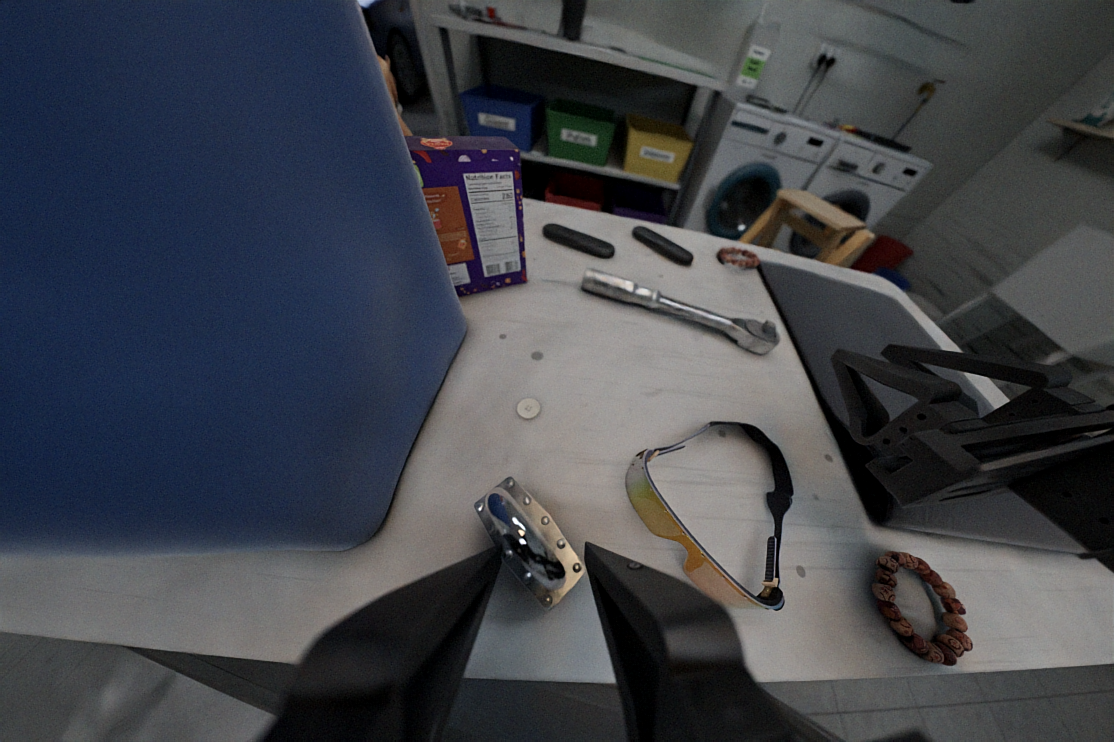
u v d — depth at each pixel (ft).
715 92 3.749
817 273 1.409
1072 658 0.551
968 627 0.561
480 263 0.857
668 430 0.743
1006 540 0.657
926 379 0.419
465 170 0.637
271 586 0.438
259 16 0.235
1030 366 0.432
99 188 0.167
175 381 0.208
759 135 4.017
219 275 0.239
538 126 4.973
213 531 0.243
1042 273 3.529
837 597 0.562
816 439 0.805
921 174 4.185
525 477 0.615
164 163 0.196
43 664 0.467
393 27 9.581
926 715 2.218
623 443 0.700
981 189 5.313
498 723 1.377
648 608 0.201
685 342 0.961
